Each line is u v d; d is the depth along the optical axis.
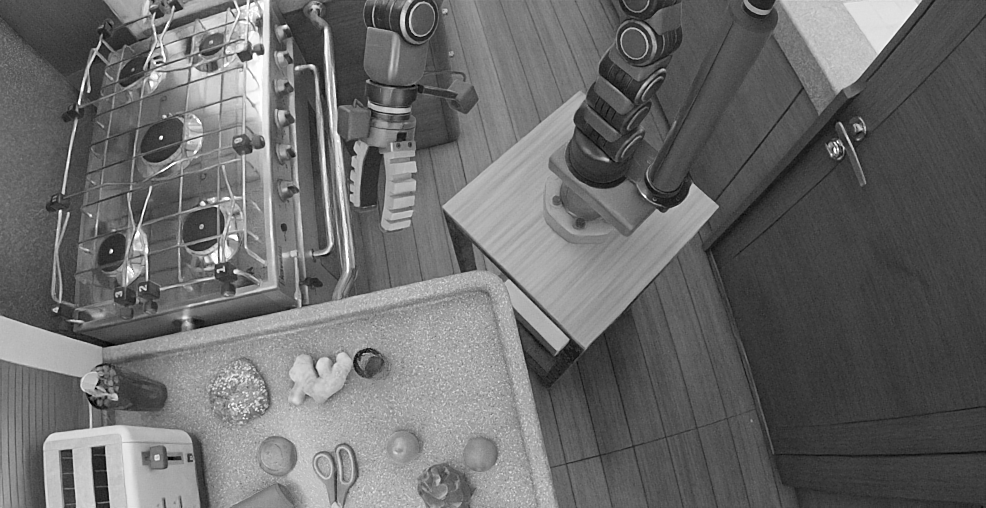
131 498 0.600
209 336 0.863
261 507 0.730
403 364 0.859
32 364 0.674
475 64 2.196
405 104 0.434
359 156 0.480
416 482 0.791
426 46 0.422
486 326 0.872
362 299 0.871
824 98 1.019
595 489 1.590
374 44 0.410
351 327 0.886
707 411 1.648
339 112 0.424
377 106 0.430
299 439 0.823
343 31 1.389
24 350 0.663
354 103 0.421
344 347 0.874
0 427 0.583
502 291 0.861
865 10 1.083
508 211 0.991
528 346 1.619
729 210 1.630
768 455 1.580
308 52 1.431
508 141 2.050
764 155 1.350
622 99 0.627
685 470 1.586
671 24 0.548
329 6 1.291
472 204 1.001
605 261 0.945
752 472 1.562
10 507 0.552
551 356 1.604
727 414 1.638
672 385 1.688
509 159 1.030
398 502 0.781
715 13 1.400
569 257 0.952
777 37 1.127
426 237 1.930
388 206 0.457
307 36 1.372
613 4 2.184
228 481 0.802
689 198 0.978
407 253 1.913
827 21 1.071
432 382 0.845
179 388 0.863
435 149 2.058
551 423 1.675
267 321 0.867
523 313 1.554
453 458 0.801
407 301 0.871
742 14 0.438
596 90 0.655
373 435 0.820
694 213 0.966
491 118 2.093
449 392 0.838
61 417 0.719
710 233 1.866
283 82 1.094
